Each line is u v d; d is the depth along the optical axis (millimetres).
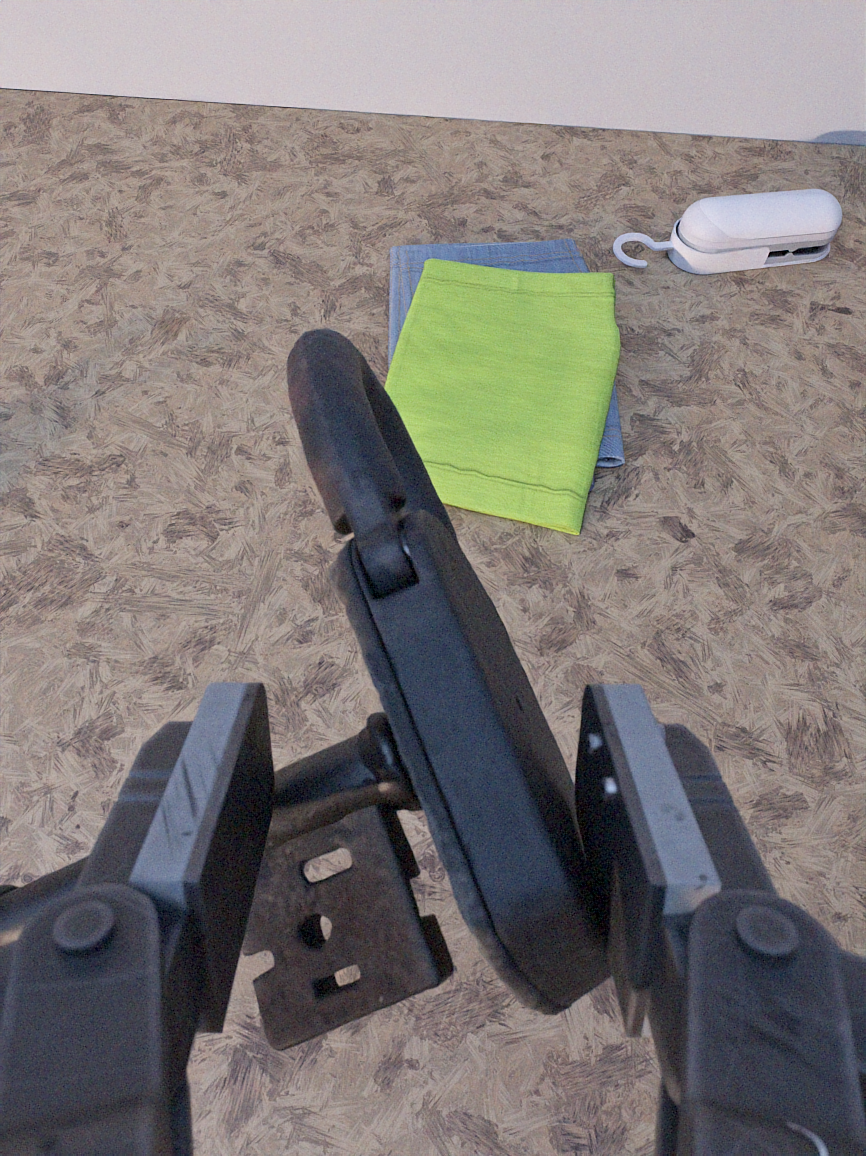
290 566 435
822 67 584
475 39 590
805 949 74
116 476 463
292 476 464
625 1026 92
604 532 447
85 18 604
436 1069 321
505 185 598
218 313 529
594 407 466
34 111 638
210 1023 91
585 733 115
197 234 568
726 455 475
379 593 110
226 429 481
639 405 493
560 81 609
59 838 363
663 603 426
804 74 589
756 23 565
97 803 371
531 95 619
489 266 539
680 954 79
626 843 92
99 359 508
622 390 499
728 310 535
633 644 414
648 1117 314
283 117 638
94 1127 56
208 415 486
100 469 465
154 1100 58
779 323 530
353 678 403
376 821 121
